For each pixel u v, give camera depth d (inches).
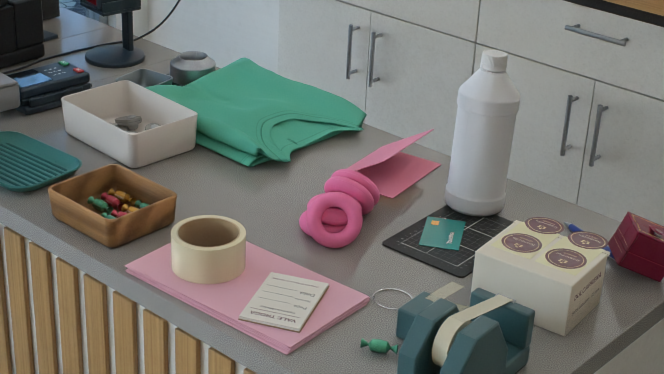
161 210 62.17
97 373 63.00
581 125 113.48
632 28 106.69
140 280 58.07
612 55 108.91
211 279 57.32
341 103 76.47
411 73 125.90
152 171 69.21
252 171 69.81
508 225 64.82
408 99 127.30
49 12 92.68
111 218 62.13
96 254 60.18
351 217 61.58
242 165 70.49
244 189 67.61
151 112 74.62
